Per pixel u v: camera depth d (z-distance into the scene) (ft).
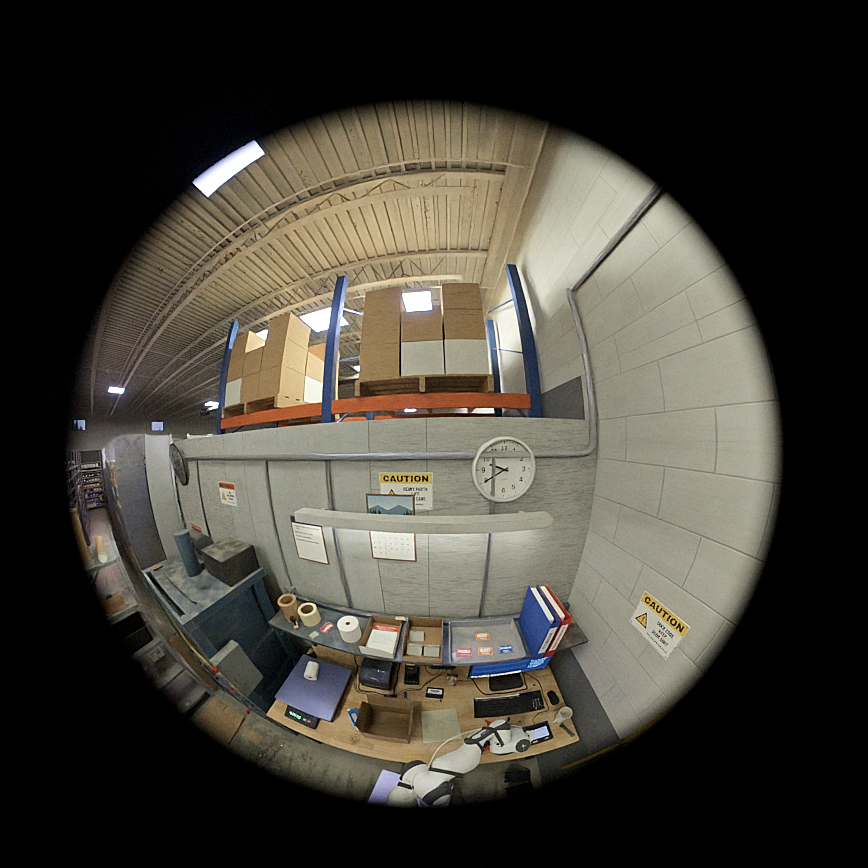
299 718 1.160
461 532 2.458
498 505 2.790
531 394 4.226
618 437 2.081
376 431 2.880
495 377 7.394
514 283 4.018
